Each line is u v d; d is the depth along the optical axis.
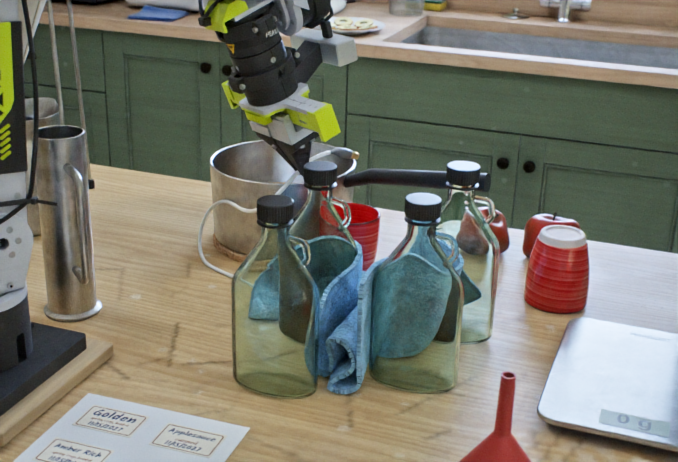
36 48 2.833
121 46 2.730
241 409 0.920
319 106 0.991
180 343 1.034
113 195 1.444
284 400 0.936
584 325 1.055
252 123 1.089
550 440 0.884
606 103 2.313
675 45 2.648
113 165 2.878
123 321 1.077
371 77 2.499
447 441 0.879
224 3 0.978
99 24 2.702
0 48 0.832
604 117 2.326
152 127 2.795
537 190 2.446
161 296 1.137
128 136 2.831
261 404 0.928
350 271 0.972
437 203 0.892
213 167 1.226
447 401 0.941
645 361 0.985
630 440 0.862
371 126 2.546
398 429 0.895
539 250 1.113
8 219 0.884
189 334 1.053
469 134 2.459
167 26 2.629
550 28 2.749
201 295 1.142
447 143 2.488
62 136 1.051
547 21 2.807
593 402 0.911
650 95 2.271
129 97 2.787
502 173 2.463
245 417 0.907
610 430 0.869
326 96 2.562
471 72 2.403
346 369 0.951
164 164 2.823
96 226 1.331
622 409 0.901
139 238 1.296
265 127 1.068
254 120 1.049
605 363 0.979
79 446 0.856
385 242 1.302
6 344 0.909
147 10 2.763
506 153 2.442
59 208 1.027
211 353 1.016
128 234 1.307
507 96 2.391
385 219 1.380
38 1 1.212
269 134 1.069
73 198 1.028
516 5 2.902
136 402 0.927
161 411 0.912
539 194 2.448
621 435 0.864
